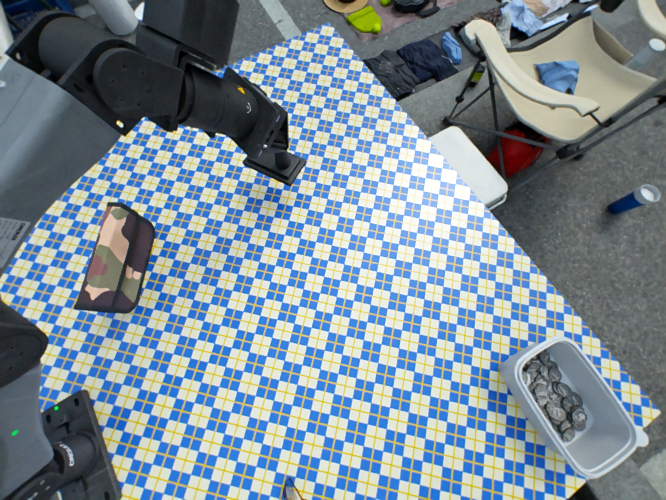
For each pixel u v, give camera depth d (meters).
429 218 0.581
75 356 0.495
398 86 1.737
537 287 0.542
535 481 0.450
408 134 0.642
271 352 0.501
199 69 0.284
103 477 0.435
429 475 0.450
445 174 0.612
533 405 0.425
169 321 0.514
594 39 1.250
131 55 0.202
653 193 1.282
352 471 0.450
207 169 0.608
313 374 0.491
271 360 0.497
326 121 0.649
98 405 0.473
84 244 0.555
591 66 1.245
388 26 1.942
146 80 0.220
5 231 0.192
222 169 0.608
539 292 0.539
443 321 0.521
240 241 0.561
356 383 0.488
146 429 0.463
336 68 0.696
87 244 0.555
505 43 1.817
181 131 0.635
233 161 0.614
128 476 0.444
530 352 0.447
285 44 0.717
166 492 0.439
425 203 0.591
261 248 0.557
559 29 1.238
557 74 1.177
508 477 0.451
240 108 0.326
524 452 0.461
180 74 0.242
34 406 0.285
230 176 0.604
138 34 0.248
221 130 0.330
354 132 0.641
